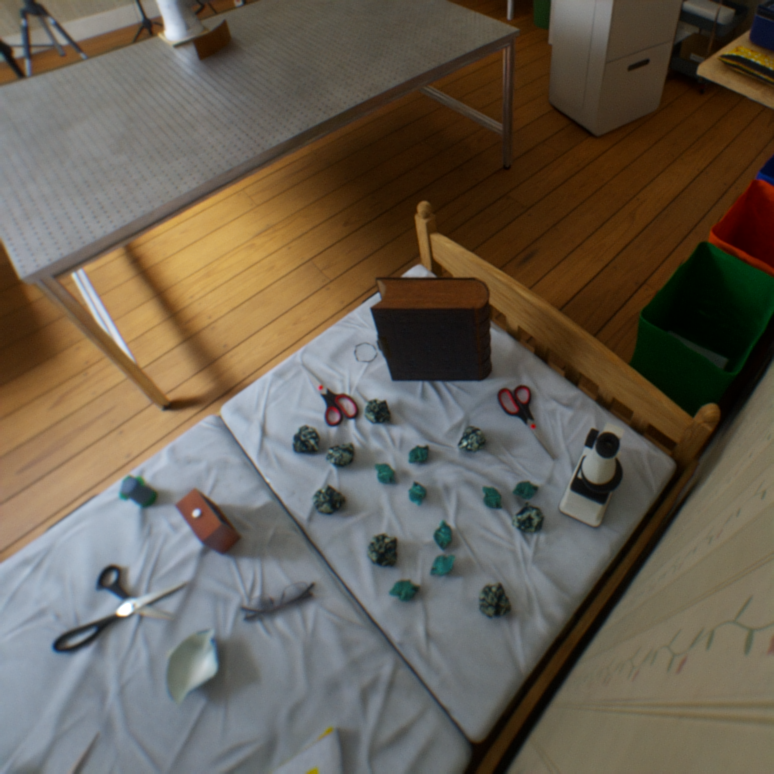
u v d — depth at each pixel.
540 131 2.791
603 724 0.339
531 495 1.041
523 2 4.096
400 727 0.758
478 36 2.005
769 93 0.911
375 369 1.249
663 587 0.525
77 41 3.368
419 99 2.956
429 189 2.404
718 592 0.291
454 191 2.404
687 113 3.025
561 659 0.885
